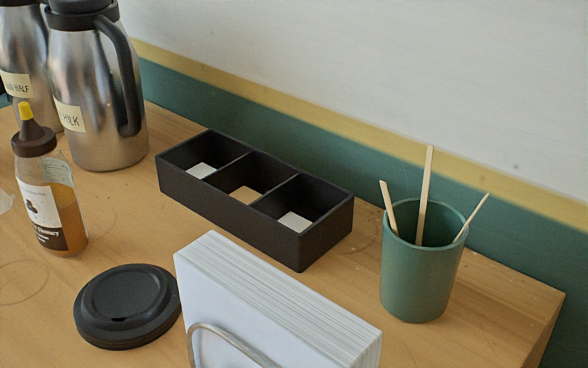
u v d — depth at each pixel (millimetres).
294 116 670
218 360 402
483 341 475
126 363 454
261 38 650
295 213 619
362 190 649
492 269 550
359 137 616
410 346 471
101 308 477
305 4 585
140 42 819
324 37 588
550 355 572
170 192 641
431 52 513
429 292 467
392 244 456
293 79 645
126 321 462
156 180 679
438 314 491
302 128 670
